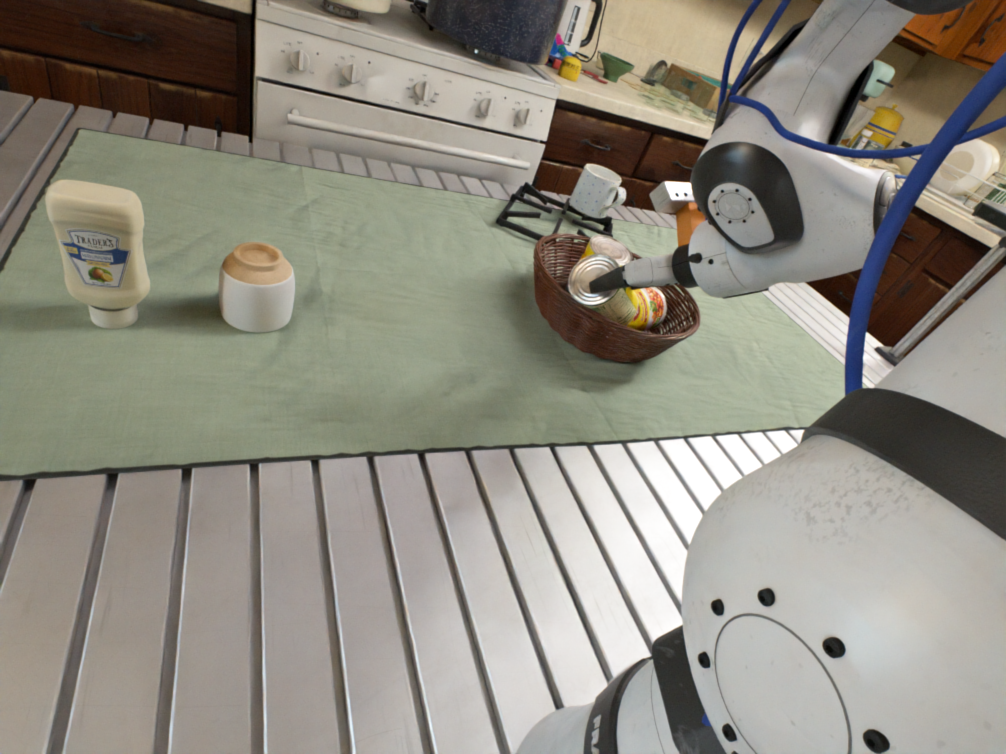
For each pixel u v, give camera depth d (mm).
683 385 830
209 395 533
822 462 122
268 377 575
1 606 353
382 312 728
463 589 465
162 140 902
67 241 490
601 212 1167
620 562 537
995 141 2386
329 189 957
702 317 1043
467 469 566
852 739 96
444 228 983
